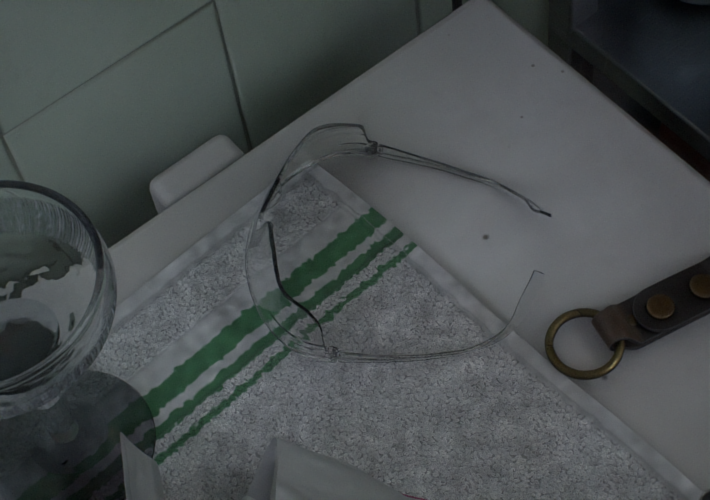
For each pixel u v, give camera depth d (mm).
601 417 764
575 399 771
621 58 1112
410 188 857
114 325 819
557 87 887
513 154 863
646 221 831
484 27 917
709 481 745
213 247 841
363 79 903
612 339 778
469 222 841
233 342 807
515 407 771
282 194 857
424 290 814
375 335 802
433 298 811
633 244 823
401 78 901
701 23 1123
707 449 754
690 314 784
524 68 897
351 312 811
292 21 942
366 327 805
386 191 857
